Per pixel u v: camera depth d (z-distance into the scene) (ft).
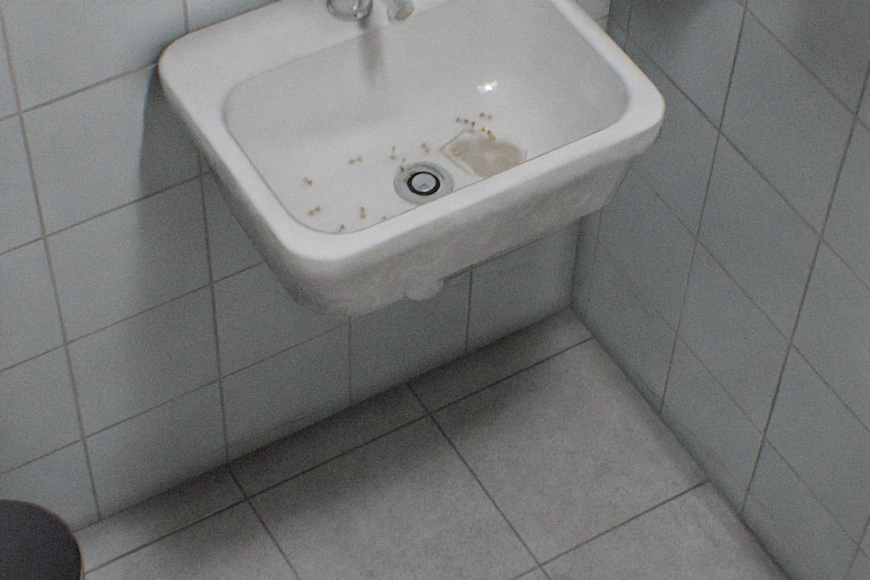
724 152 7.568
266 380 8.500
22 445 7.877
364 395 9.029
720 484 8.753
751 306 7.857
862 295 7.088
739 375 8.182
